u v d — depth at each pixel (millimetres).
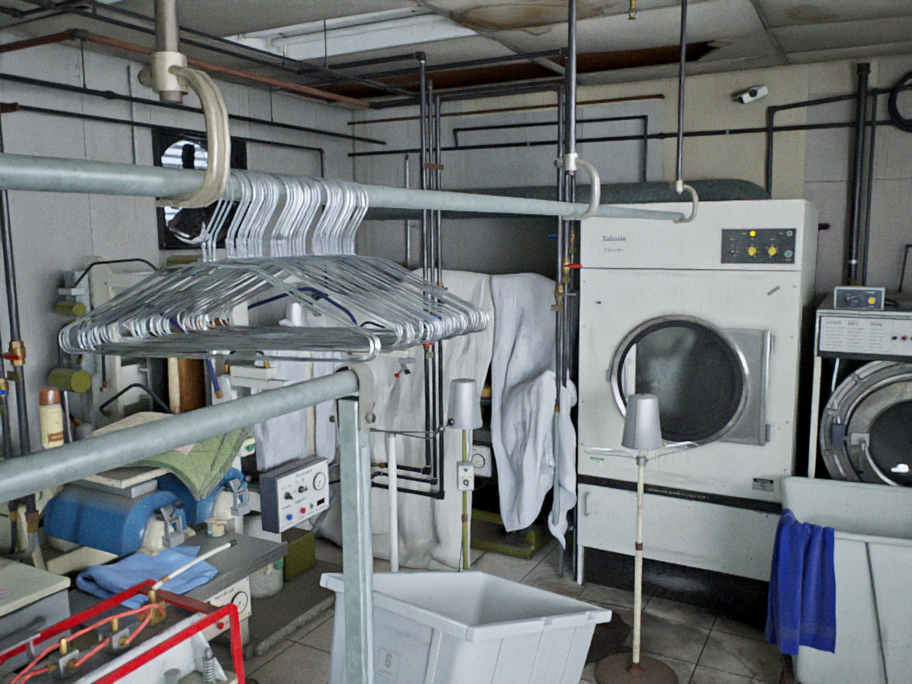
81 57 3936
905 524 3117
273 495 3129
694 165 4799
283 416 3453
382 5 3162
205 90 818
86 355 3682
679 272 3527
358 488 932
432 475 4221
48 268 3845
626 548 3820
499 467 4023
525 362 4150
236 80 4739
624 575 3909
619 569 3918
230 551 2898
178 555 2751
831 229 4480
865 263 4322
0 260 3632
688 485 3632
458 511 4184
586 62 4713
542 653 2003
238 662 1331
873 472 3288
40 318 3824
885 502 3137
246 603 2806
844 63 4341
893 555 2620
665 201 4555
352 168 6011
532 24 3516
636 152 4962
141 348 1003
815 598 2718
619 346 3675
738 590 3642
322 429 3688
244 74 3202
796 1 3163
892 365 3262
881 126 4295
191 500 2670
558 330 3706
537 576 4136
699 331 3492
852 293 3279
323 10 3214
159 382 3838
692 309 3520
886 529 3142
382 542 4383
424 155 3725
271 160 5207
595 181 1939
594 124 5070
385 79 5170
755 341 3386
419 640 1786
